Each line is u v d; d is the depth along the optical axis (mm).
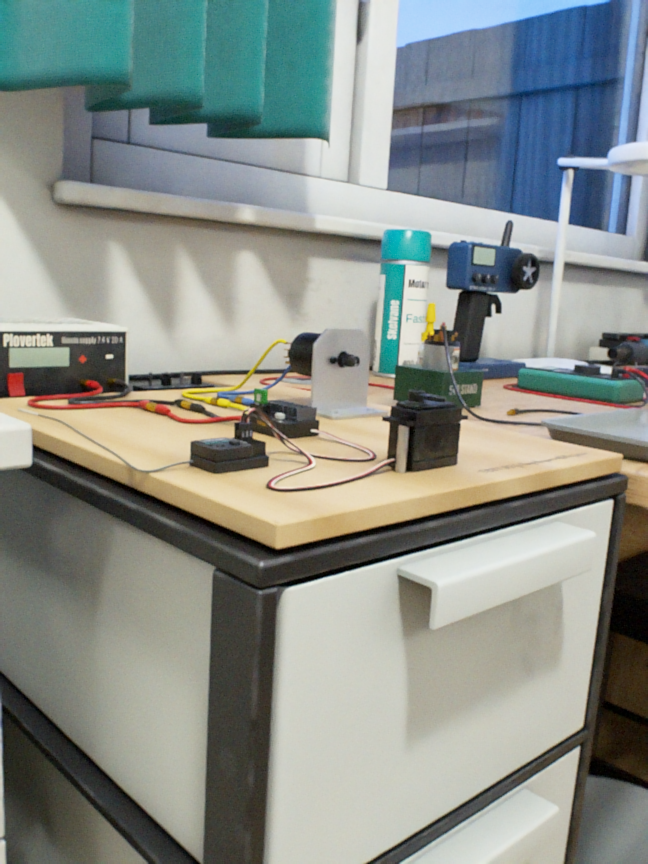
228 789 364
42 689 544
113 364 700
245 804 356
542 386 994
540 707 523
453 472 456
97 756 491
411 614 411
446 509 417
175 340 959
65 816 535
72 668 507
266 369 1017
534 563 434
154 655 431
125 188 856
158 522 390
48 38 685
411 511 398
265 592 339
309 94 854
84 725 501
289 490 391
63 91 817
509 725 499
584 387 953
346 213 1178
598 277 1592
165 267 933
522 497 471
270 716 353
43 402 607
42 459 491
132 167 938
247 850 359
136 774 457
